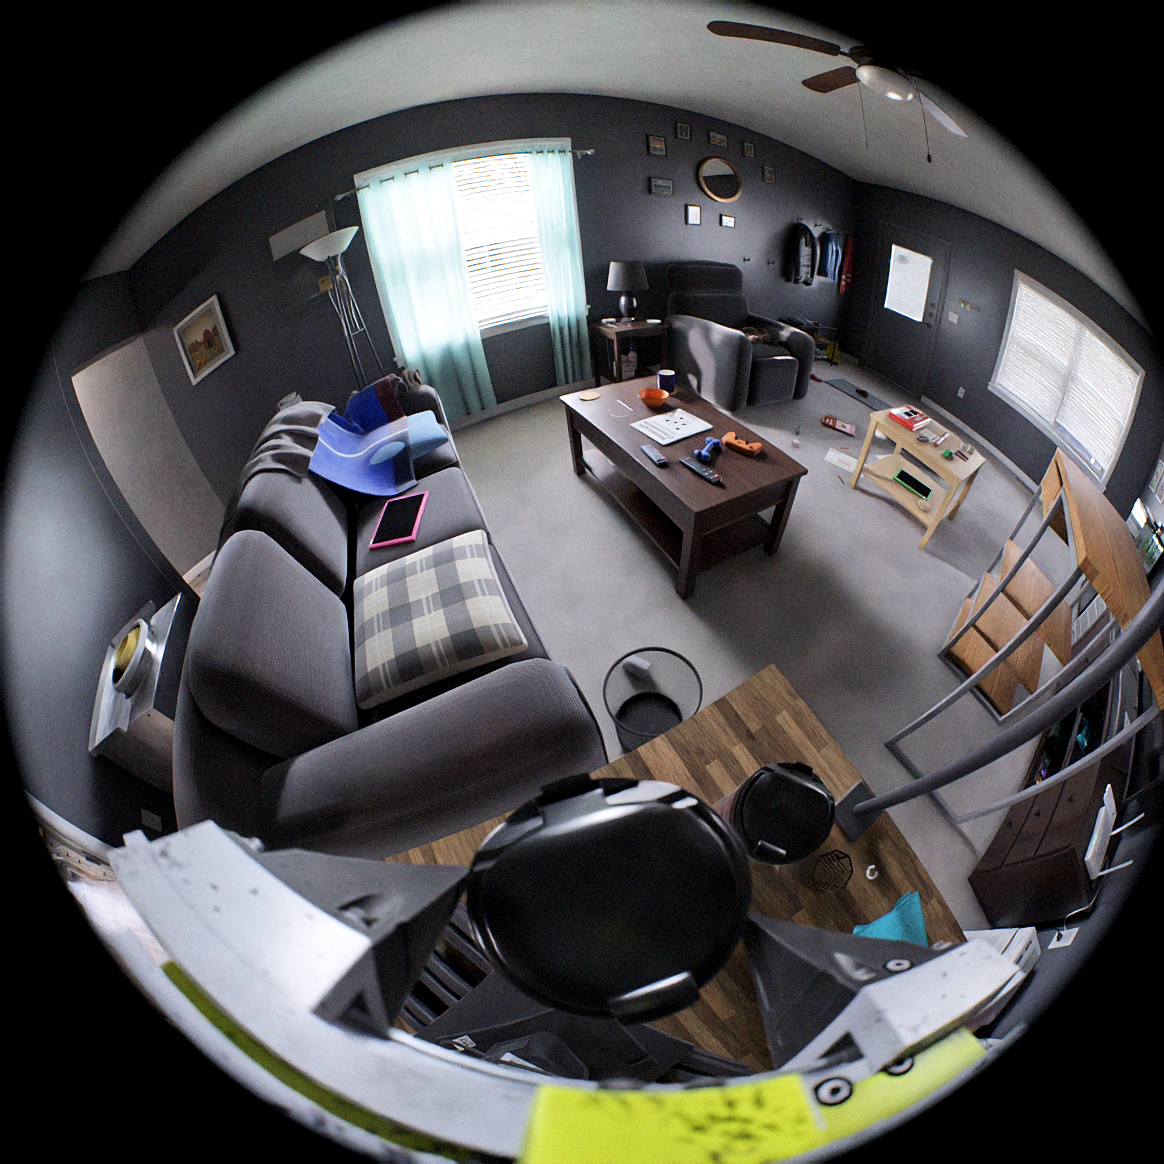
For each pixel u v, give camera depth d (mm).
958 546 1597
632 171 1539
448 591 860
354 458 1366
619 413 1584
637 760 446
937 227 1361
